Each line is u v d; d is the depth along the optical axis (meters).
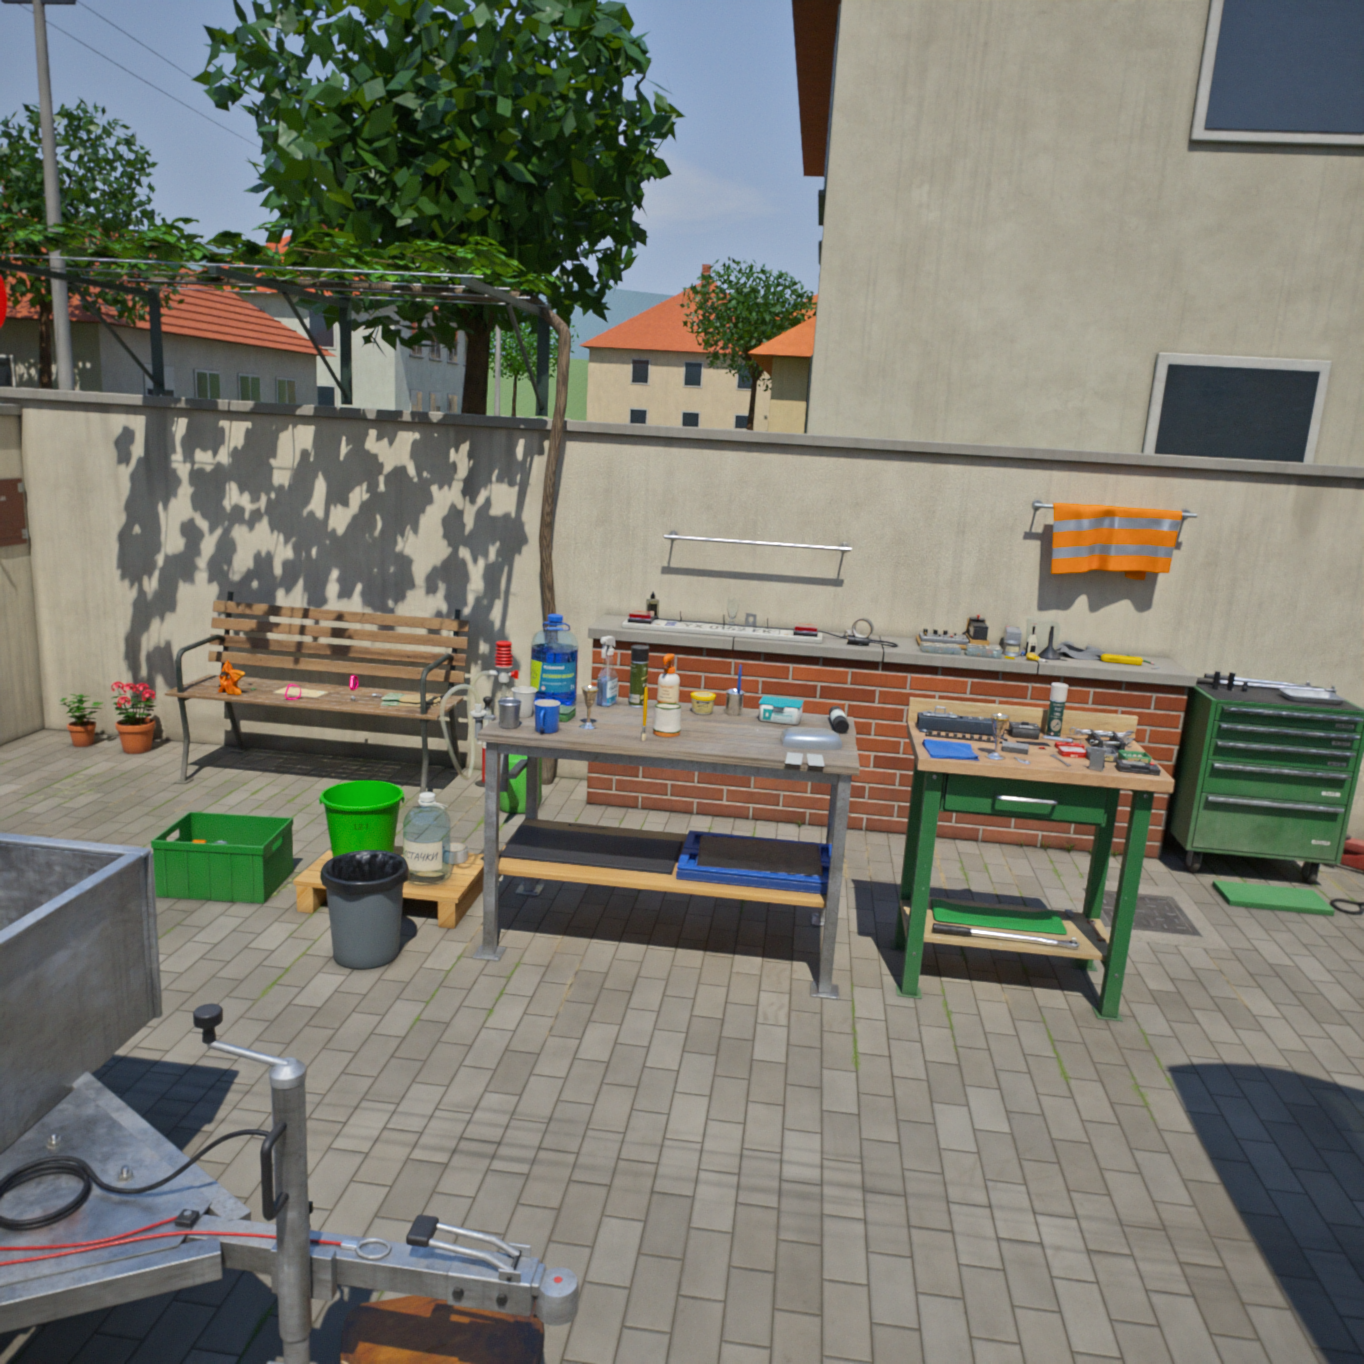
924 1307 2.276
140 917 2.275
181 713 5.039
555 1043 3.153
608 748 3.397
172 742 5.664
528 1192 2.544
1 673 5.419
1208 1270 2.424
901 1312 2.259
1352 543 4.772
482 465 5.165
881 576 5.053
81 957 2.093
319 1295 1.705
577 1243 2.396
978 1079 3.097
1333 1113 3.034
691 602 5.190
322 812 4.820
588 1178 2.603
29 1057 1.969
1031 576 4.971
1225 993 3.672
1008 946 3.513
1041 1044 3.296
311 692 5.130
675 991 3.480
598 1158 2.675
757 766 3.352
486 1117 2.805
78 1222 1.744
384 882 3.427
